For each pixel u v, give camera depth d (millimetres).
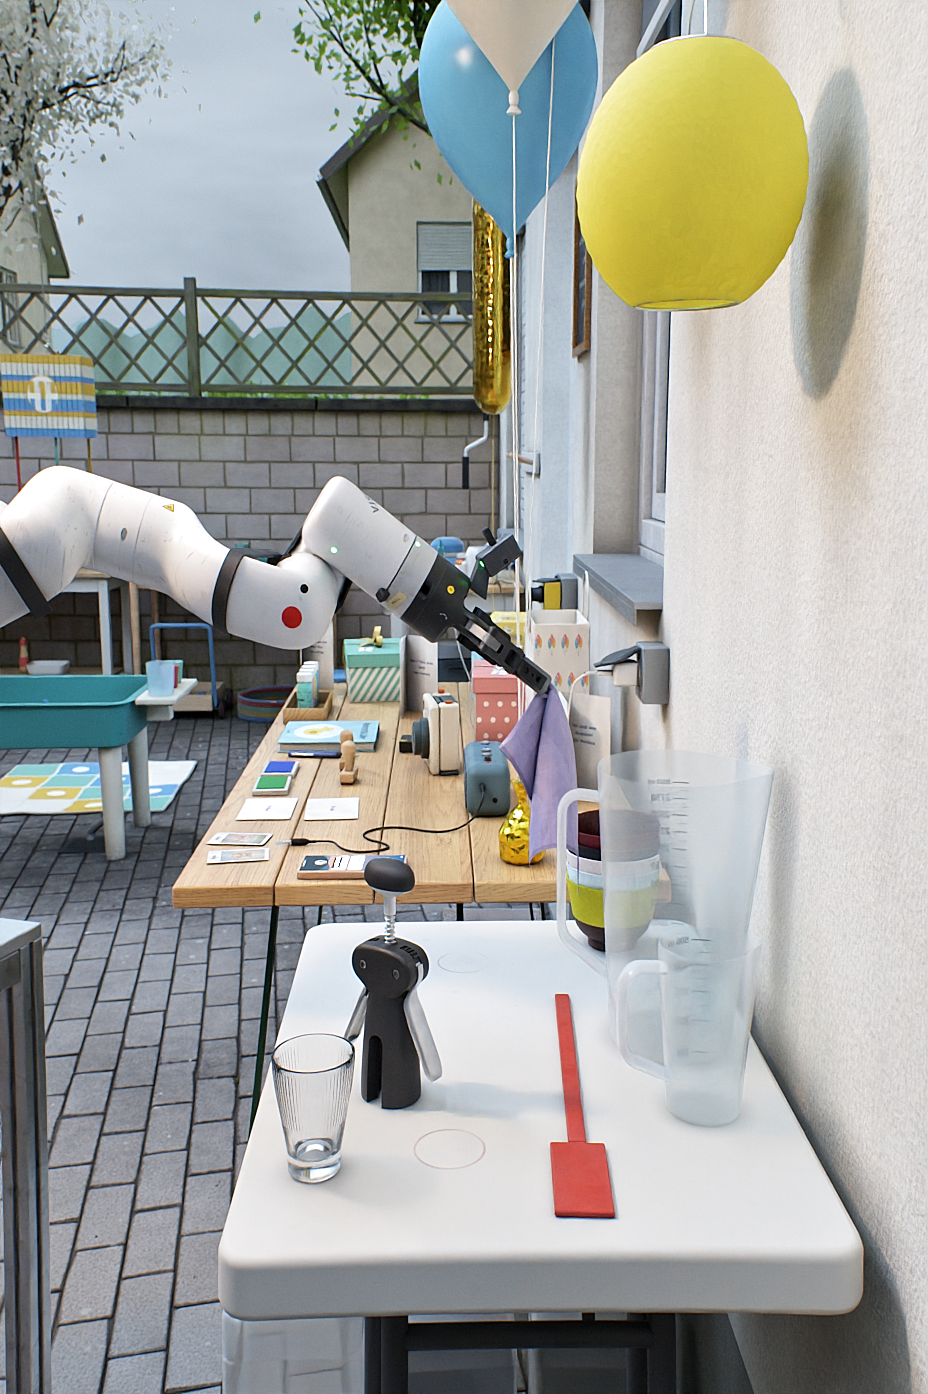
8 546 1263
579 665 2247
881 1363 1045
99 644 7307
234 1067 3063
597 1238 999
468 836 1930
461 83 1683
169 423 7142
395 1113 1178
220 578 1289
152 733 6618
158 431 7147
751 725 1414
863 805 1050
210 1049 3155
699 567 1689
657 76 1077
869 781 1035
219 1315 2220
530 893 1733
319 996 1425
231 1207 1046
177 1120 2834
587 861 1512
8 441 7137
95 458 7161
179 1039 3211
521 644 2787
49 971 3640
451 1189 1061
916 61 955
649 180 1071
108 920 4016
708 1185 1070
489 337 2970
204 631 7311
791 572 1255
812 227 1198
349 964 1511
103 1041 3211
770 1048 1353
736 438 1484
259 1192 1061
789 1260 989
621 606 2095
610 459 2821
